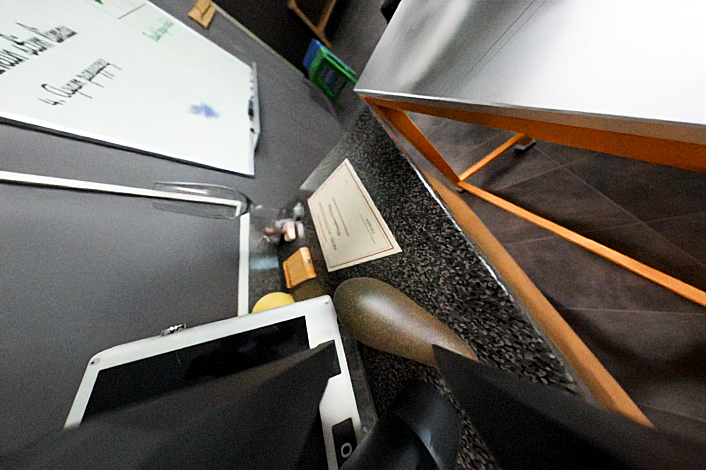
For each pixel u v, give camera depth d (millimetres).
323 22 1953
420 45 167
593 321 517
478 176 782
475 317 107
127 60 519
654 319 446
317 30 1963
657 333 441
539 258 614
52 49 402
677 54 69
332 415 122
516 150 649
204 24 1009
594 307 517
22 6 414
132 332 261
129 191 344
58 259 256
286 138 895
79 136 345
